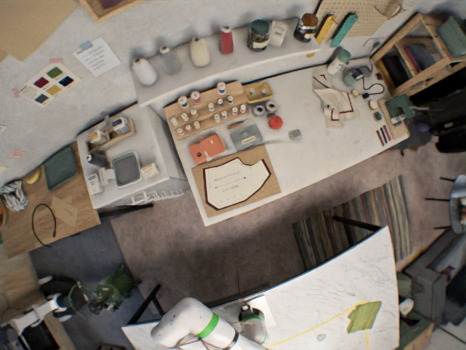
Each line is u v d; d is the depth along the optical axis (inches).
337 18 23.48
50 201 33.71
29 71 13.86
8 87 13.37
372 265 38.60
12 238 33.15
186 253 67.47
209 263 67.16
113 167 30.66
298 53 23.05
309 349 37.21
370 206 67.63
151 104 35.54
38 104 19.30
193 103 36.63
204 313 25.14
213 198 38.77
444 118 41.07
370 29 27.44
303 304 38.30
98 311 43.38
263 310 37.77
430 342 39.08
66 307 53.59
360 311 37.21
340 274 38.65
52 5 9.04
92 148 30.98
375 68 41.15
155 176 30.83
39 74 15.22
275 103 38.90
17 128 20.23
